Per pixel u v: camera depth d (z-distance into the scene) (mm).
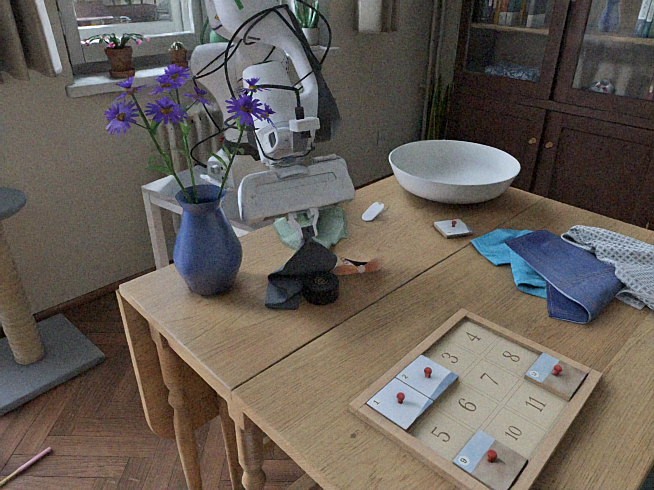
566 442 598
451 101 2790
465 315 791
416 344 748
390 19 2458
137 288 872
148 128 682
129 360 1800
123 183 2041
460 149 1311
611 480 554
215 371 697
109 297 2134
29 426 1545
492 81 2580
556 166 2495
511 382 675
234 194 1424
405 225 1082
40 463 1432
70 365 1733
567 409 626
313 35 2402
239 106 685
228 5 924
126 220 2107
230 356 724
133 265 2205
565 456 581
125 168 2025
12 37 1431
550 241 967
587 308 793
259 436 792
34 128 1747
